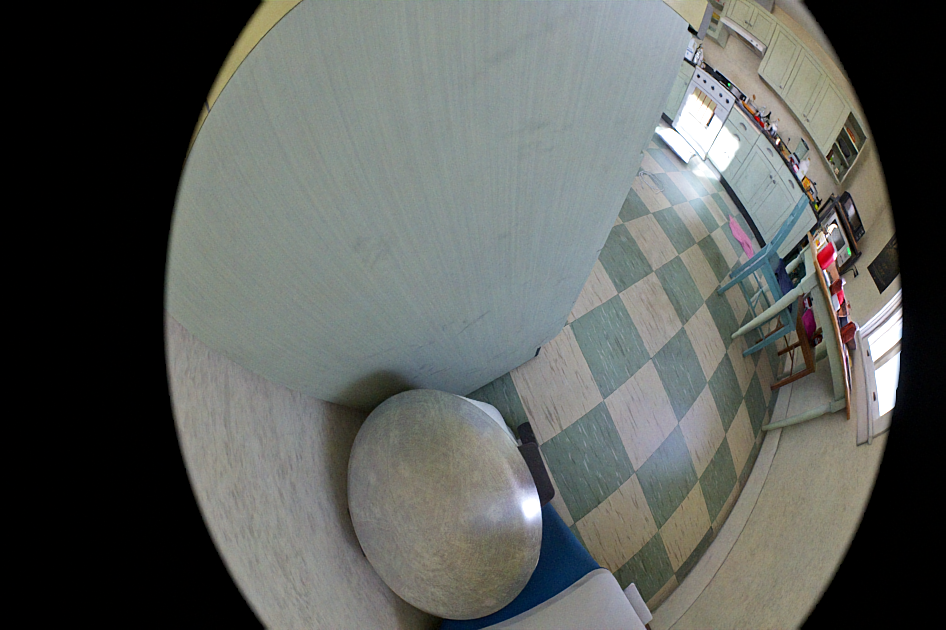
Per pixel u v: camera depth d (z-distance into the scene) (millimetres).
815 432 330
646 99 157
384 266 171
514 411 774
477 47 81
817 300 364
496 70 99
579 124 162
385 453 203
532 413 778
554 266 356
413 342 300
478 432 238
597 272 1025
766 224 1326
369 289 177
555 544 348
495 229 221
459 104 107
